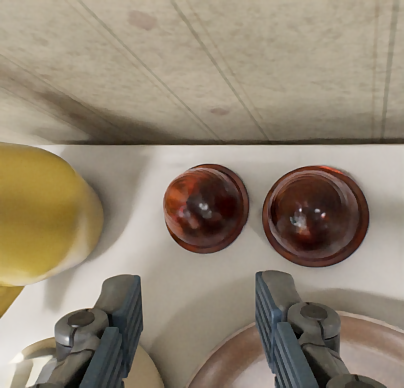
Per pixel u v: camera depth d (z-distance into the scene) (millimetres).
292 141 333
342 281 255
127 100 290
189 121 316
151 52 218
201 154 315
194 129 334
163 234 313
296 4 165
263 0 165
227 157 306
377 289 247
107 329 113
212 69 227
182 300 294
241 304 277
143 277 311
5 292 299
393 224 252
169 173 323
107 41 213
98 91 281
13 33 219
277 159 290
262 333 138
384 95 234
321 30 180
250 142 349
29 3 190
